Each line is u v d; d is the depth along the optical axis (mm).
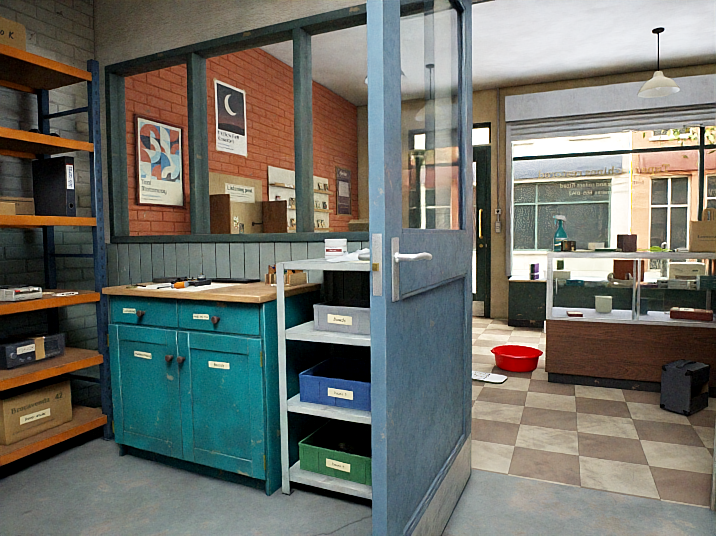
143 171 3253
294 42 2296
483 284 6027
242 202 4252
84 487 1985
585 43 4407
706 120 4881
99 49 2863
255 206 4432
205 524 1730
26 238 2536
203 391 2009
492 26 4051
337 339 1797
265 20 2363
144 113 3257
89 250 2891
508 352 3924
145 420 2168
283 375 1903
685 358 2983
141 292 2096
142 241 2796
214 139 3924
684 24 3959
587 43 4406
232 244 2536
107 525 1717
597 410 2804
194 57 2575
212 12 2495
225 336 1934
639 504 1806
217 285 2251
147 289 2111
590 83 5384
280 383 1912
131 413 2203
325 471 1920
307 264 1829
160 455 2208
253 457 1916
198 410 2028
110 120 2848
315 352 2266
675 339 3001
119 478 2066
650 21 3917
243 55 4253
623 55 4698
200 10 2526
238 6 2425
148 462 2219
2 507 1819
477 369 3725
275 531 1689
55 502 1864
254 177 4445
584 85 5411
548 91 5407
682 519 1695
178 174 3555
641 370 3092
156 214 3374
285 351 1892
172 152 3495
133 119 3173
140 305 2147
